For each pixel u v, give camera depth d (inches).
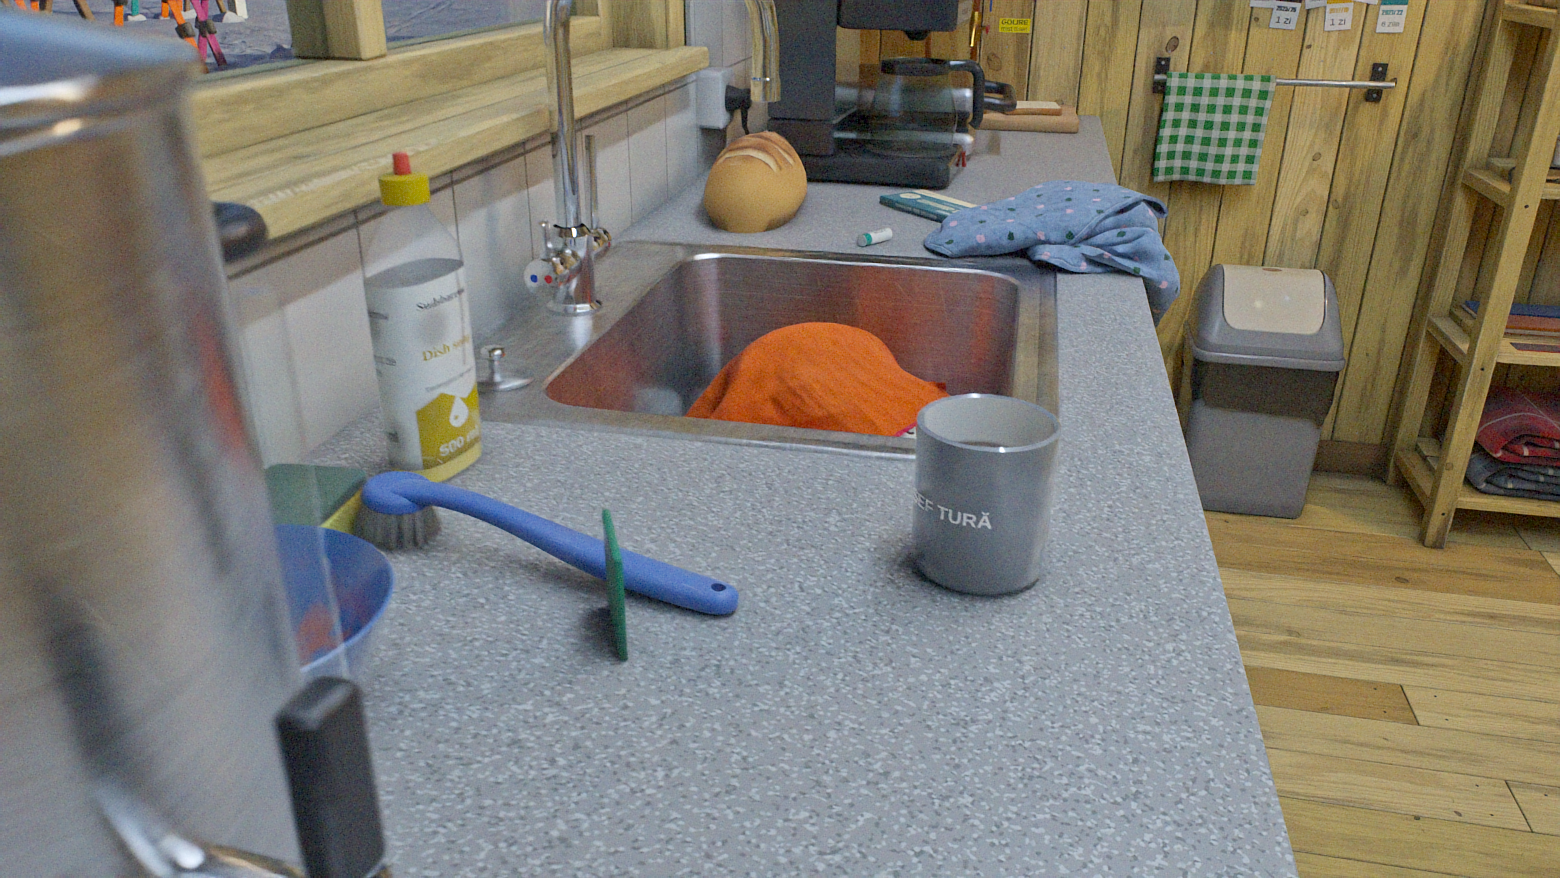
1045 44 104.30
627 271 48.51
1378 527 103.57
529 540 25.62
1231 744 20.77
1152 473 31.11
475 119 38.21
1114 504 29.41
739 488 30.07
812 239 54.13
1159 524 28.44
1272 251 107.26
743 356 43.59
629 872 17.84
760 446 32.44
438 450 29.65
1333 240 105.73
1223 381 100.52
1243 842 18.54
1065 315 43.78
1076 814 19.09
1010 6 103.68
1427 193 102.50
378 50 39.39
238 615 10.93
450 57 44.26
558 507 29.00
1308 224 105.66
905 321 50.50
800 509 29.01
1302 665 84.01
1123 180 107.55
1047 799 19.41
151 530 9.59
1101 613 24.71
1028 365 38.46
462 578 25.81
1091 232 50.29
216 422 10.50
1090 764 20.24
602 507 29.02
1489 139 97.89
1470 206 100.25
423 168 33.91
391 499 26.43
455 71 44.74
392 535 26.58
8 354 8.15
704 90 65.48
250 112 33.24
